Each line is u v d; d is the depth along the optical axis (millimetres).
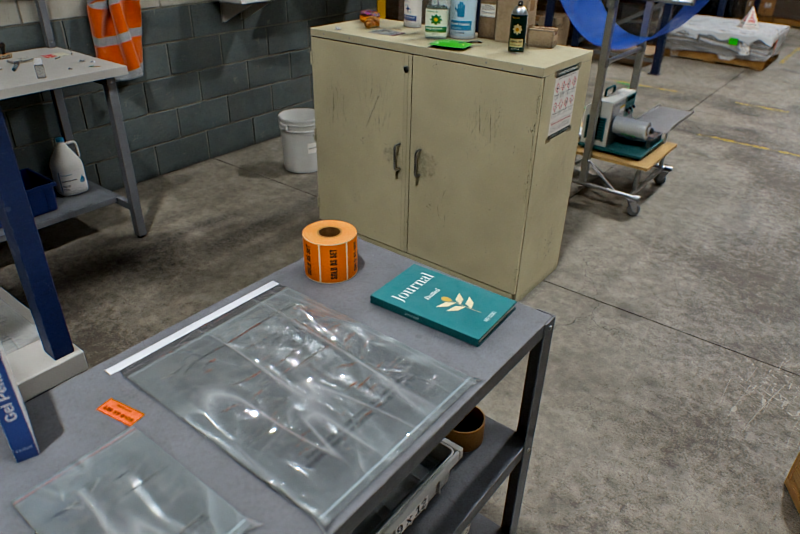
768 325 2740
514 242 2676
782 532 1817
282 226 3478
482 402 2280
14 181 895
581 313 2793
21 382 995
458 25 2714
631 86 3981
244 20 4201
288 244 3297
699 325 2730
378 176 3023
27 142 3352
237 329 957
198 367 884
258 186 3958
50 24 3189
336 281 1084
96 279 2956
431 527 986
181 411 807
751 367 2483
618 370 2453
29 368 1024
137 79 3735
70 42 3358
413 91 2694
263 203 3737
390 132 2866
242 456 744
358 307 1024
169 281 2954
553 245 2987
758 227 3598
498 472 1086
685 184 4141
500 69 2396
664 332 2680
